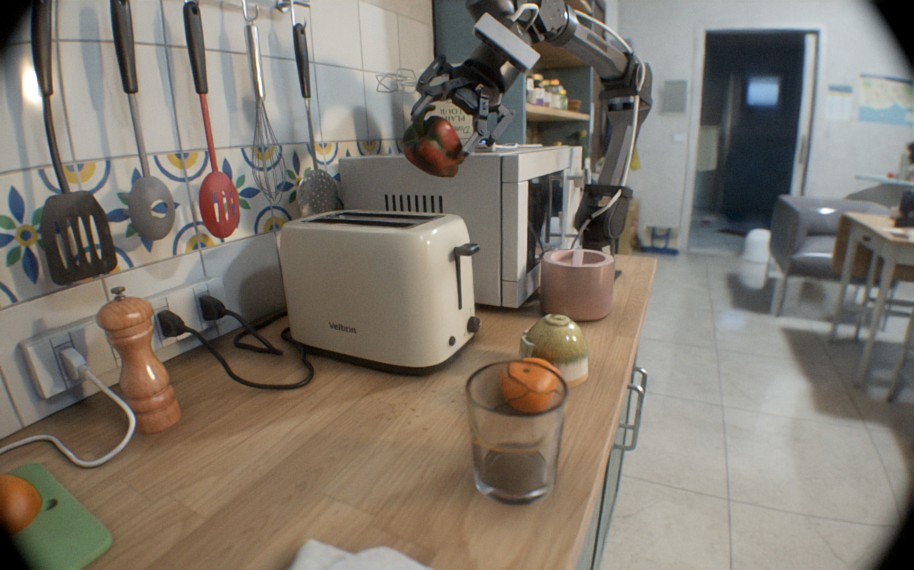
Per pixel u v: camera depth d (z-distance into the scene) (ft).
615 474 3.604
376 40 3.162
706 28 11.941
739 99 19.521
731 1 11.424
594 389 1.718
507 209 2.284
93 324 1.657
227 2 2.077
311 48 2.629
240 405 1.694
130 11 1.510
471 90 1.985
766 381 6.607
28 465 1.267
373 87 3.208
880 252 5.806
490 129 3.903
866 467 4.570
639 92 2.600
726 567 3.673
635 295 2.696
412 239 1.690
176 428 1.548
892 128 10.425
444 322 1.838
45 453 1.375
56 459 1.350
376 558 0.939
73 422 1.566
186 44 1.933
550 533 1.086
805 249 8.459
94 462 1.324
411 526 1.127
